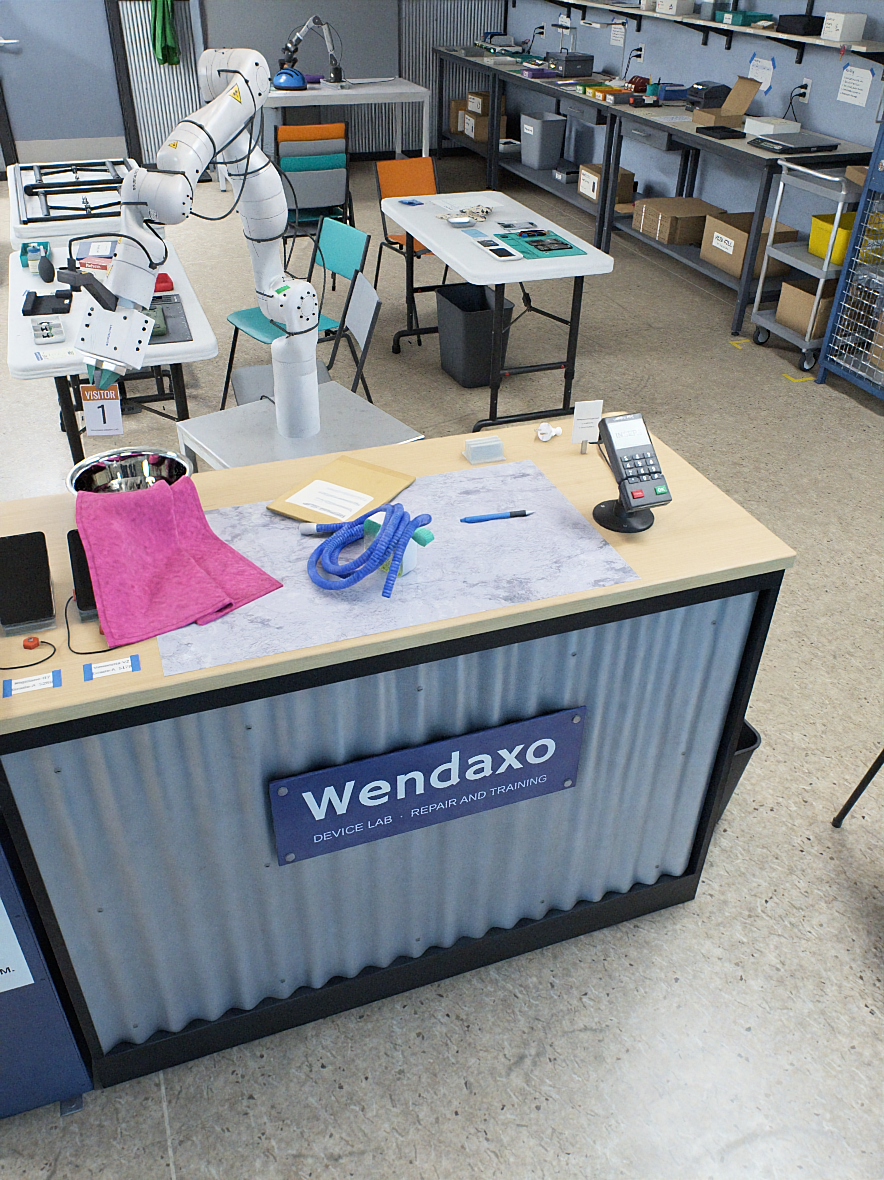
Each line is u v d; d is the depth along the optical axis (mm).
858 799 2423
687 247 5700
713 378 4652
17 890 1443
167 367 4643
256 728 1437
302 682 1405
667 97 5999
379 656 1429
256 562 1555
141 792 1444
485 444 1920
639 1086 1815
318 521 1639
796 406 4398
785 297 4791
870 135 4858
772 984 1995
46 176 4566
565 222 7010
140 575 1488
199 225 6764
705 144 4989
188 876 1563
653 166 6705
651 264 6186
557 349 4930
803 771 2499
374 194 7612
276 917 1697
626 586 1519
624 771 1817
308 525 1613
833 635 2982
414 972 1935
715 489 1785
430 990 1970
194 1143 1717
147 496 1530
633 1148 1723
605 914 2066
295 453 2003
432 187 5065
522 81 6793
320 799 1551
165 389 4428
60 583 1498
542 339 5043
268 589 1487
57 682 1304
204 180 7827
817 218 4608
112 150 8023
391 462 1850
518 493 1757
